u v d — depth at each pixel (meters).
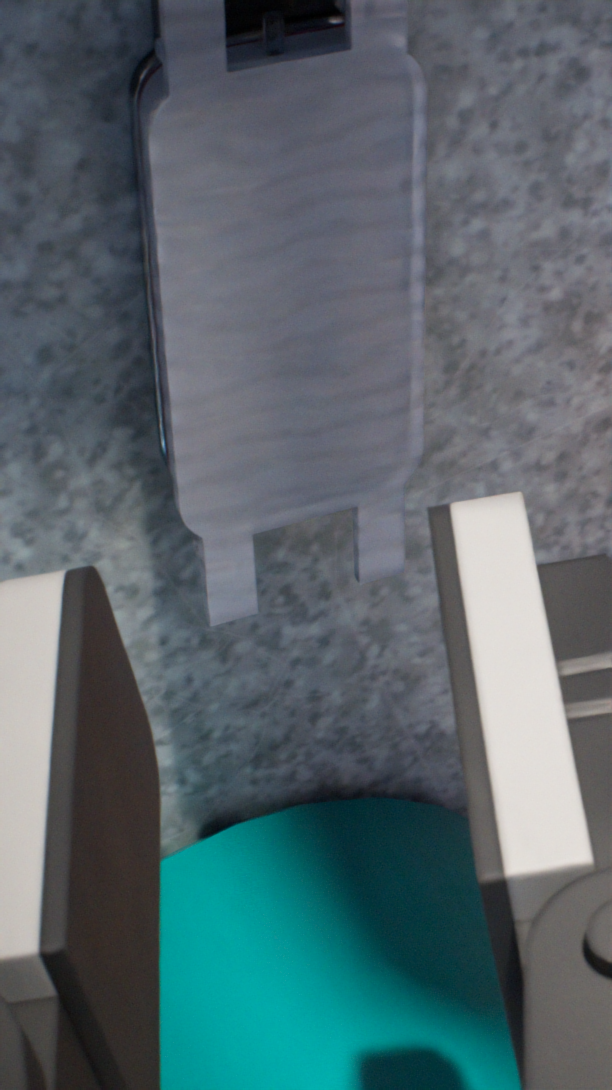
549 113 0.192
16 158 0.169
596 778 0.125
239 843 0.230
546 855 0.115
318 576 0.217
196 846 0.231
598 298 0.210
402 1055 0.209
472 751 0.122
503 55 0.185
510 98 0.189
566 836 0.116
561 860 0.115
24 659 0.132
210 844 0.231
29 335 0.181
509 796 0.119
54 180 0.172
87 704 0.131
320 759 0.236
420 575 0.224
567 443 0.222
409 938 0.222
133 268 0.182
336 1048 0.209
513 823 0.117
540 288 0.206
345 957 0.218
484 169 0.193
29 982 0.115
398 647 0.230
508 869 0.115
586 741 0.127
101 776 0.132
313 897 0.225
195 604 0.212
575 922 0.110
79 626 0.134
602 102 0.194
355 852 0.231
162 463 0.198
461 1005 0.216
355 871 0.228
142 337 0.187
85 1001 0.117
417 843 0.236
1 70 0.163
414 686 0.236
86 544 0.200
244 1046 0.211
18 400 0.185
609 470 0.228
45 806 0.122
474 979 0.220
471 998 0.217
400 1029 0.212
